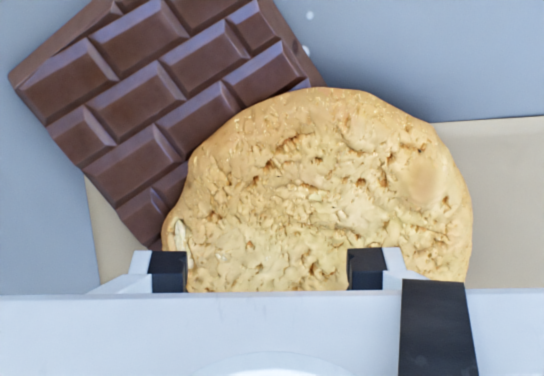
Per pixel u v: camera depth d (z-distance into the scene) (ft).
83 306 0.718
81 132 1.007
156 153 1.025
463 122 1.059
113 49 0.959
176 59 0.970
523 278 1.183
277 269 1.068
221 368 0.546
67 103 0.988
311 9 0.978
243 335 0.680
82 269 1.137
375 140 0.991
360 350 0.661
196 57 0.969
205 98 0.996
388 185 1.018
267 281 1.078
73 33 0.958
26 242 1.112
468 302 0.719
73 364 0.648
